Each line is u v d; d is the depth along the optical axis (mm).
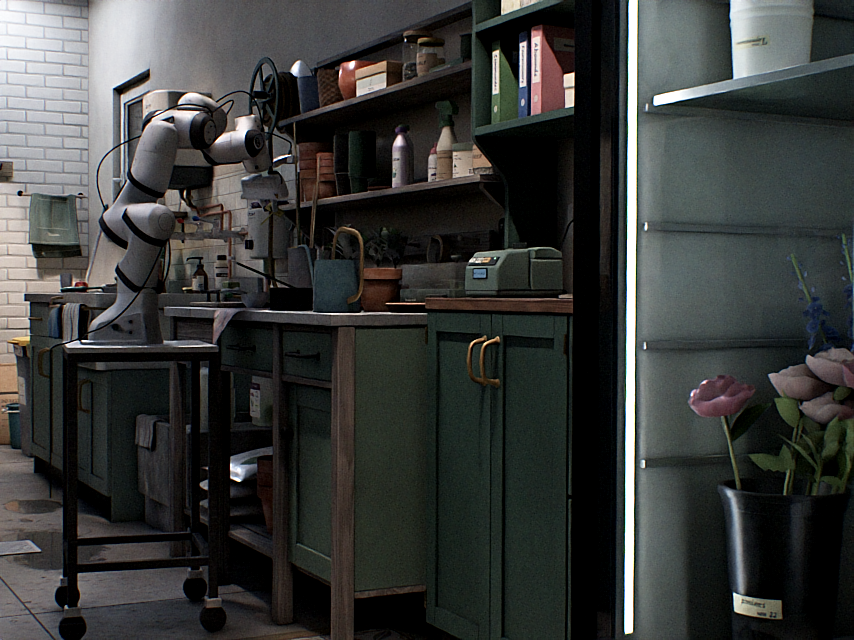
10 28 8046
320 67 4723
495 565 2992
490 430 3011
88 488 5757
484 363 3032
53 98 8172
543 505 2824
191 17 6333
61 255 8141
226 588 4042
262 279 5477
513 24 3218
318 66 4721
